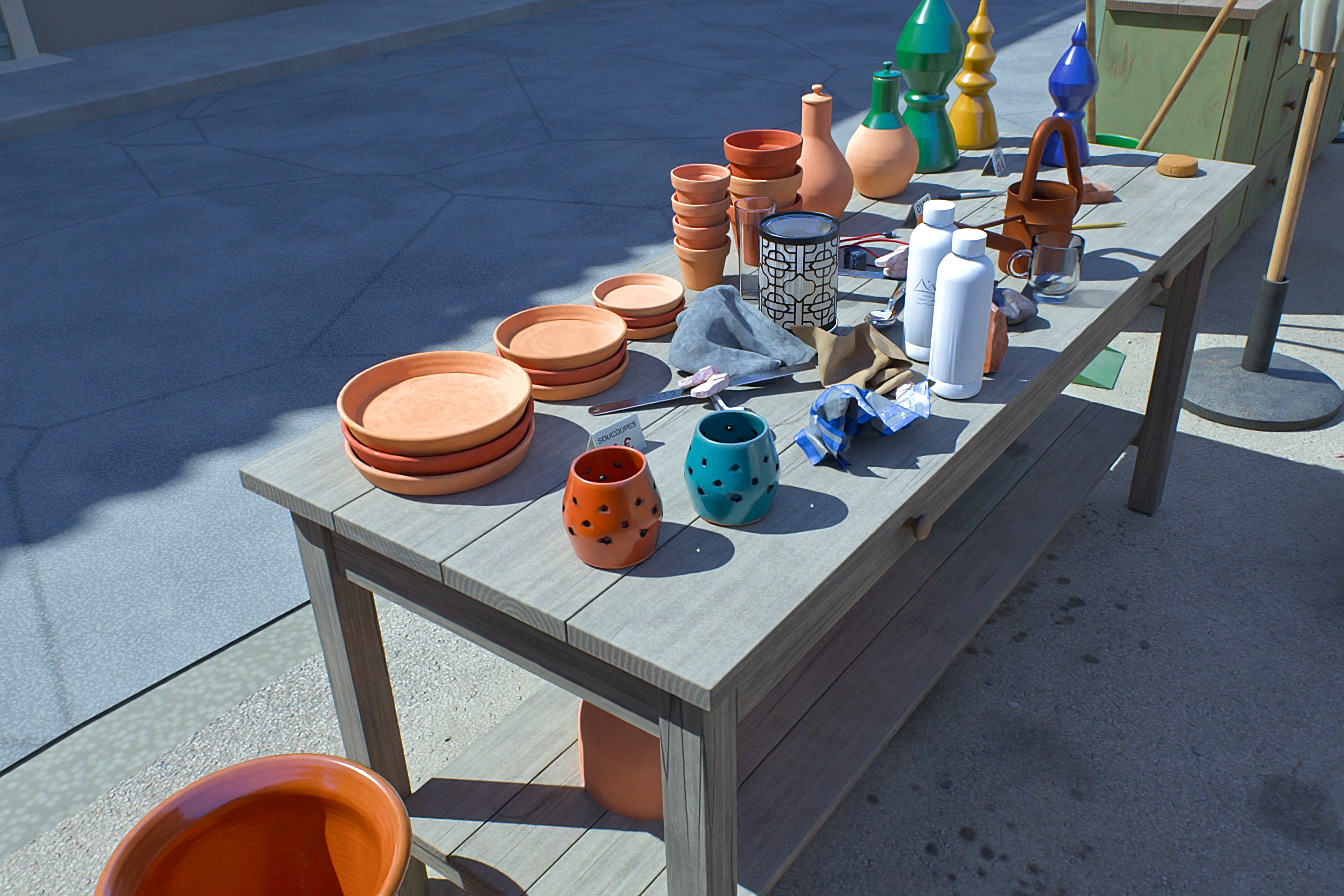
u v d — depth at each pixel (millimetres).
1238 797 2019
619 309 1738
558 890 1613
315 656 2403
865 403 1422
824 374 1592
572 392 1588
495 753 1839
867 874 1897
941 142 2407
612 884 1619
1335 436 3049
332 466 1467
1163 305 3771
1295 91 4060
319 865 1620
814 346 1627
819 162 2081
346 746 1708
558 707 1925
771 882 1621
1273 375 3199
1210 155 3499
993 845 1942
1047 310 1814
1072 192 1906
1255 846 1931
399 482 1378
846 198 2116
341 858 1606
